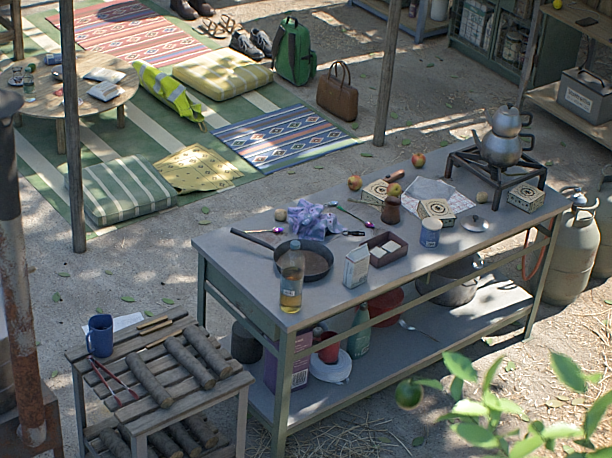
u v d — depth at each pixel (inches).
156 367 147.79
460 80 264.09
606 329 192.75
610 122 241.21
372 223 161.21
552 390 179.78
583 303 198.16
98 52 241.11
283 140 235.69
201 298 162.68
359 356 170.06
